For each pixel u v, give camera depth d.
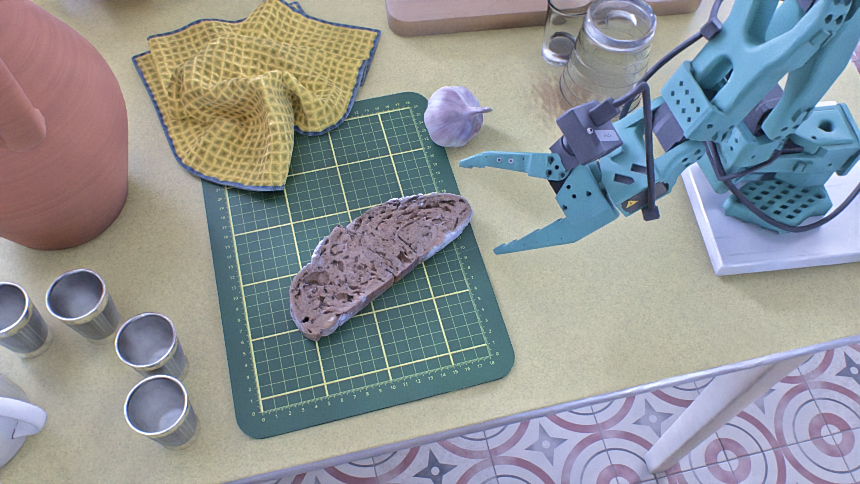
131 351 0.565
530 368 0.605
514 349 0.612
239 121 0.705
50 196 0.547
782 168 0.629
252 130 0.702
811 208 0.643
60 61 0.526
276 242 0.653
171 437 0.533
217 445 0.570
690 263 0.655
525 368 0.605
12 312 0.593
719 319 0.629
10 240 0.616
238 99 0.684
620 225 0.672
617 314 0.629
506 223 0.671
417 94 0.737
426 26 0.769
